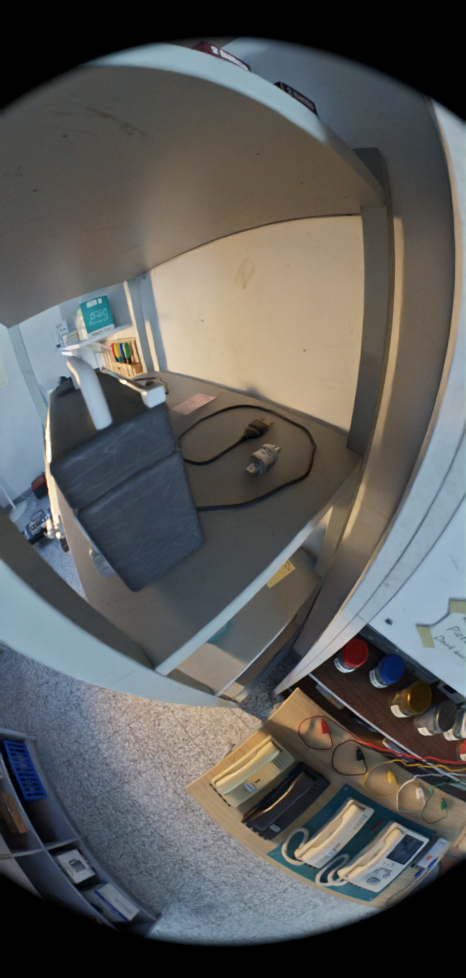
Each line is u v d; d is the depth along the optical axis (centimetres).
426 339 20.5
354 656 37.8
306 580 58.1
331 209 16.0
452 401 7.6
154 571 22.2
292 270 29.6
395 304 21.3
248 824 23.6
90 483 14.3
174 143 5.1
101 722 100.3
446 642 12.3
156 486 18.0
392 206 12.0
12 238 7.8
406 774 23.2
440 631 12.7
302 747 39.3
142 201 12.6
